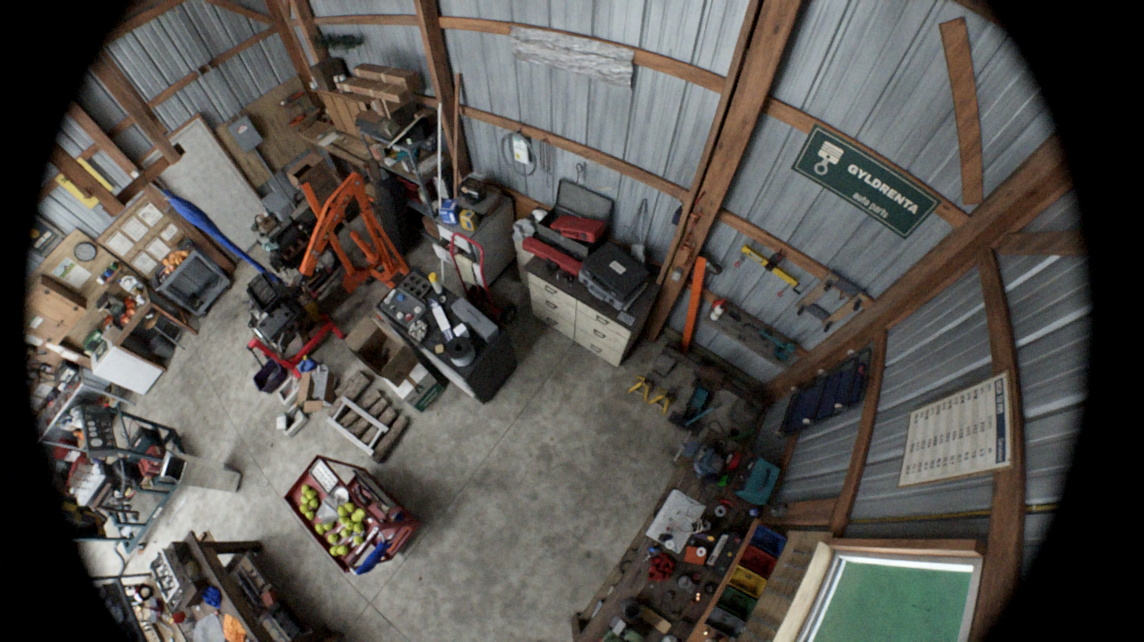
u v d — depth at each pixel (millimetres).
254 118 3378
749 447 2859
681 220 2127
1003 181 853
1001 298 820
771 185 1760
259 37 2824
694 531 1911
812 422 1872
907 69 889
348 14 2458
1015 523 466
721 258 2424
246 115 3206
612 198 2654
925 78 862
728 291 2617
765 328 2549
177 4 1883
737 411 2996
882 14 811
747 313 2640
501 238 3519
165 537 2297
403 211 3712
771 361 2421
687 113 1755
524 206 3323
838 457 1555
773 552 1496
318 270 3773
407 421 3083
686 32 1388
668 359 3151
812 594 1030
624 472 2935
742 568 1449
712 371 2928
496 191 3091
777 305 2381
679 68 1537
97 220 2216
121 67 1785
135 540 2070
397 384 2779
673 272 2521
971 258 1060
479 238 3196
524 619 2316
